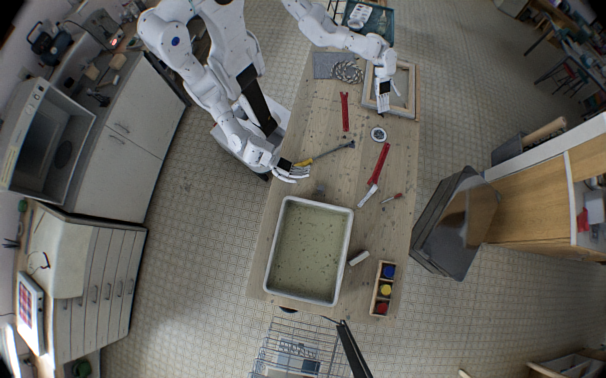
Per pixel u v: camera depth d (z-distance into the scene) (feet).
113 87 3.461
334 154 3.187
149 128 4.721
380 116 3.330
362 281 2.791
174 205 5.578
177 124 5.784
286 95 6.291
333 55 3.607
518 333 4.599
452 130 6.027
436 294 5.006
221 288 5.106
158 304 4.987
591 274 4.773
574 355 3.787
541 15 7.287
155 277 5.146
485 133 6.023
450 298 4.968
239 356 4.725
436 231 4.244
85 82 3.573
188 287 5.103
